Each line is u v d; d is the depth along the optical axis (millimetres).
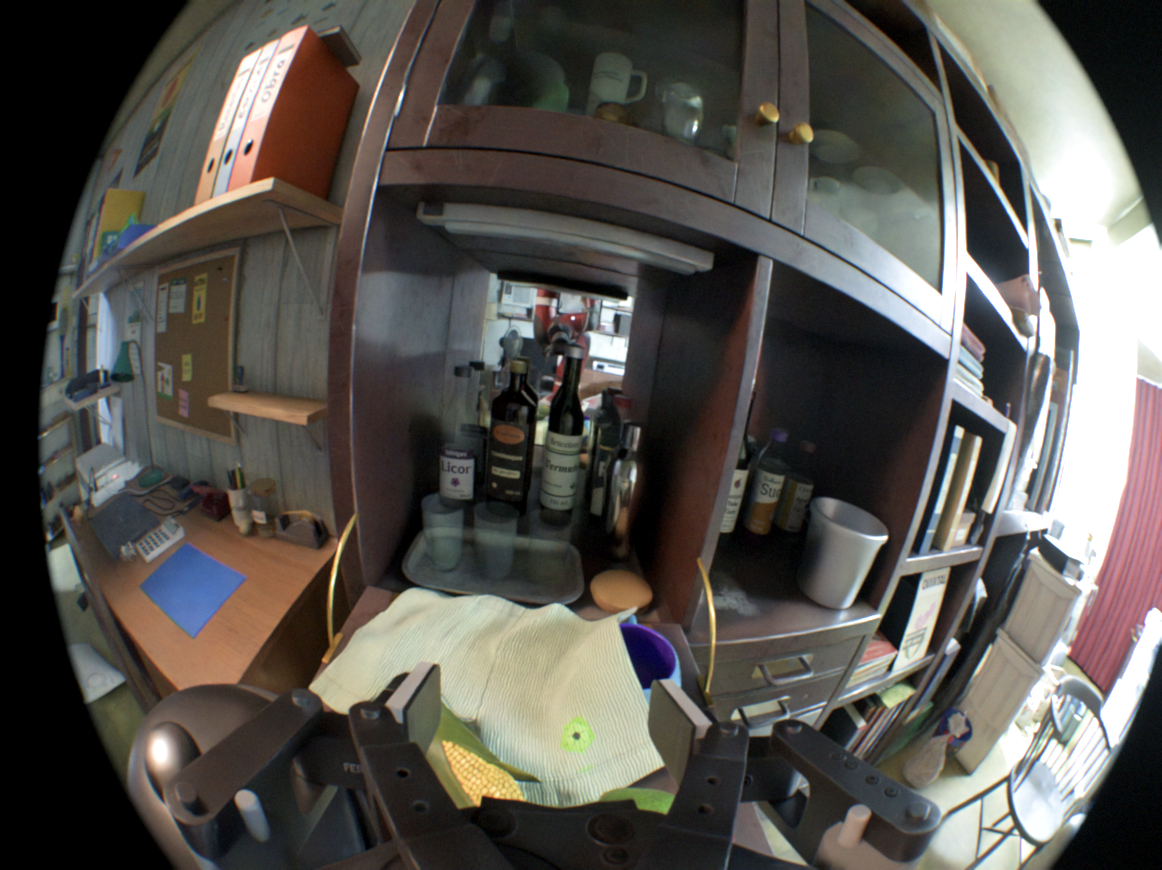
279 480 690
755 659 527
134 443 480
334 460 347
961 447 587
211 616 331
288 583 526
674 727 93
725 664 516
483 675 322
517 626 395
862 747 843
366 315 340
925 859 416
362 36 428
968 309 565
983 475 690
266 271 556
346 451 348
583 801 220
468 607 405
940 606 777
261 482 608
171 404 524
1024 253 463
